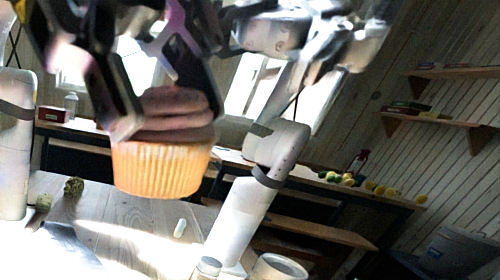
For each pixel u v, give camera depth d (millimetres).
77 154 3066
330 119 2650
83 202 931
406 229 2134
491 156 1676
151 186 159
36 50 139
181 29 158
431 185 2009
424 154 2103
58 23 120
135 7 145
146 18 154
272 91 513
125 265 651
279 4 200
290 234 3128
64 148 3059
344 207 2653
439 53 2123
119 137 146
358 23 175
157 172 153
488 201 1651
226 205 641
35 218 784
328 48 157
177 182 155
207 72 160
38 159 3550
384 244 2177
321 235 1951
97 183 1120
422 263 1712
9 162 635
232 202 622
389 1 165
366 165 2634
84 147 3117
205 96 150
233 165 2099
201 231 879
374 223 2428
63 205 886
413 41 2212
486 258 1481
